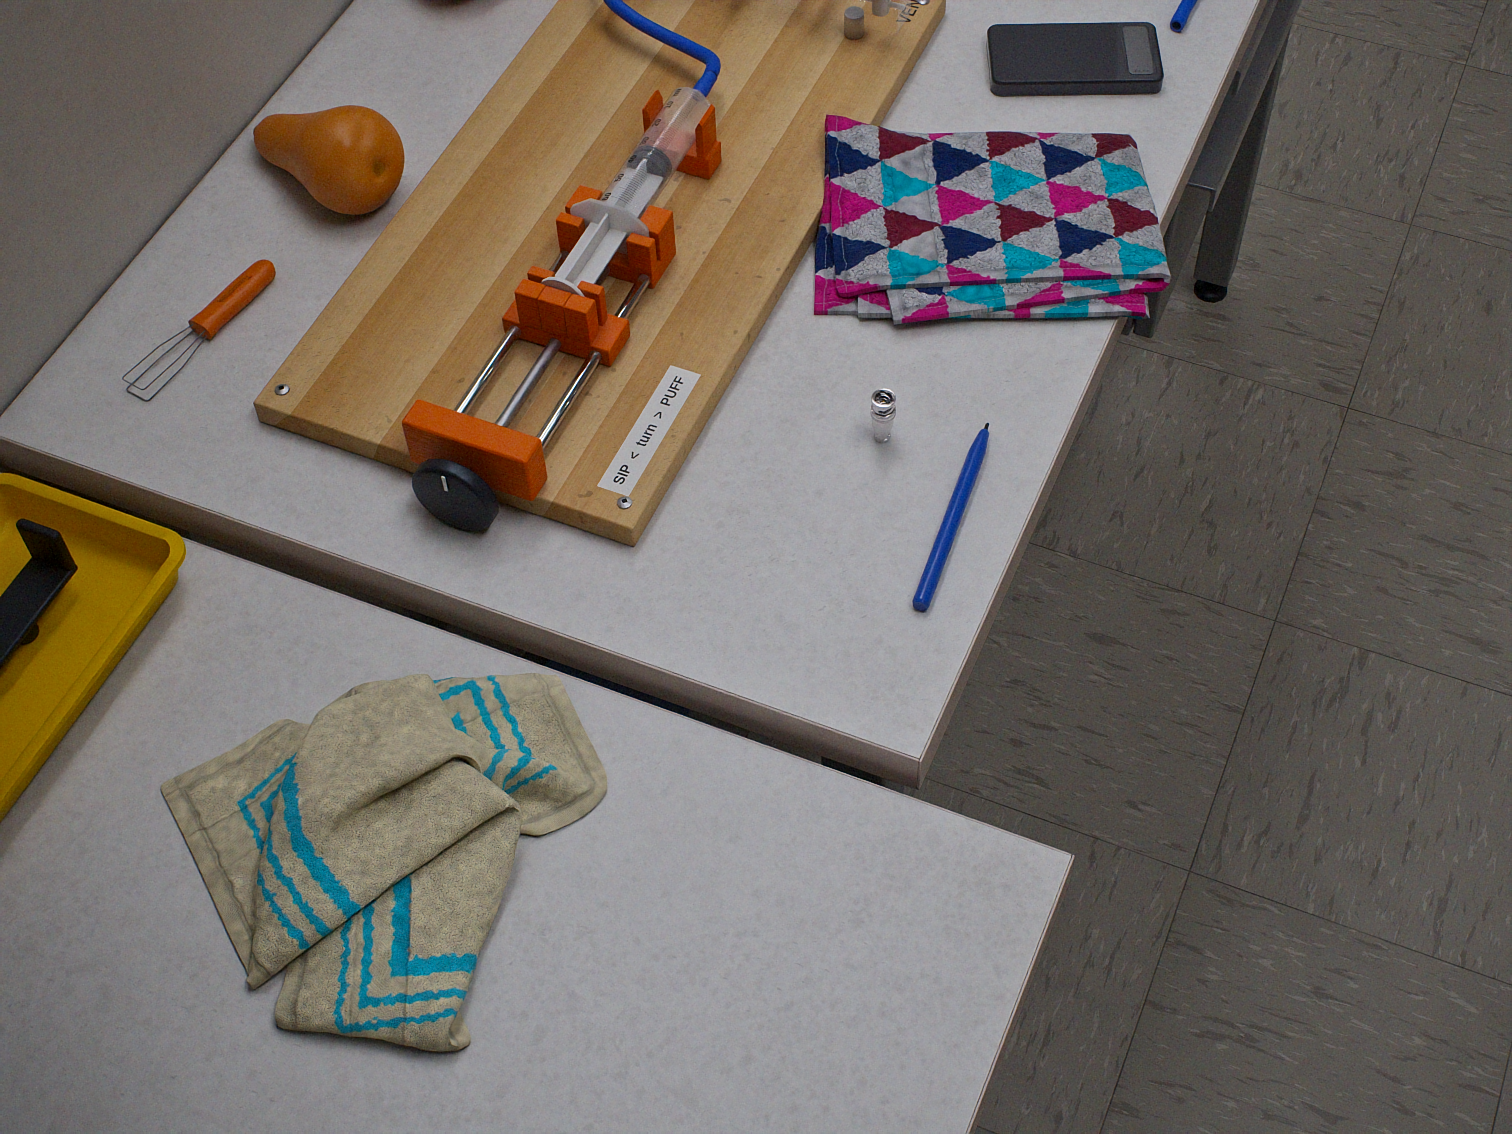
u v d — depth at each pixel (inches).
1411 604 80.53
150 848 42.08
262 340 49.49
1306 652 79.28
